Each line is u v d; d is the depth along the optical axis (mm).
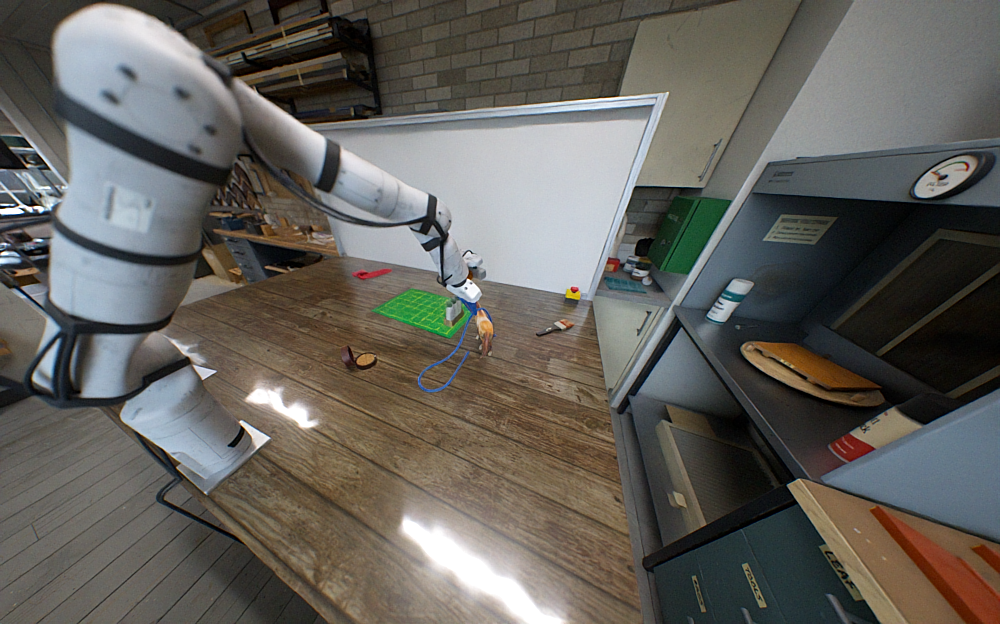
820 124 727
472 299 587
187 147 192
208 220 3885
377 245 1600
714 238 962
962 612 321
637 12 1111
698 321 1002
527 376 714
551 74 1337
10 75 2524
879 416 466
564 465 492
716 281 1017
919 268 661
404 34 1525
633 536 1033
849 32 637
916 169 443
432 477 468
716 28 881
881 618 339
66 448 1317
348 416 584
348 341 851
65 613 825
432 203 394
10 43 2491
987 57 582
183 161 196
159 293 264
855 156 548
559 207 1047
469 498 438
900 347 659
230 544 987
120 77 156
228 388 654
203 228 4106
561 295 1227
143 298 257
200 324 930
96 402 306
